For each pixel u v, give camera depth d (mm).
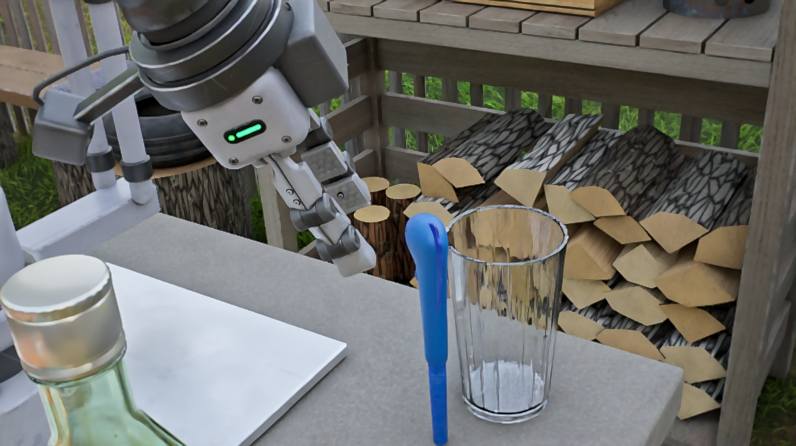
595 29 1378
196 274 783
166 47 341
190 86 342
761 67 1263
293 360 640
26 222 2796
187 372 635
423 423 590
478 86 2187
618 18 1425
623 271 1618
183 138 2180
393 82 2329
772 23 1349
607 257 1638
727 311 1574
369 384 630
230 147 369
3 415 538
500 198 1806
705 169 1647
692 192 1566
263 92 351
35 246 633
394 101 2206
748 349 1466
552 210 1645
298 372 627
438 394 549
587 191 1565
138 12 329
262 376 625
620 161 1644
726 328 1643
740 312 1445
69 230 652
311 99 374
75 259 266
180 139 2178
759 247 1377
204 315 700
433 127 2174
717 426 1658
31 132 3326
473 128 1909
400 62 2144
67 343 249
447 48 2051
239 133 363
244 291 752
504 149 1773
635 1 1511
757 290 1411
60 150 395
